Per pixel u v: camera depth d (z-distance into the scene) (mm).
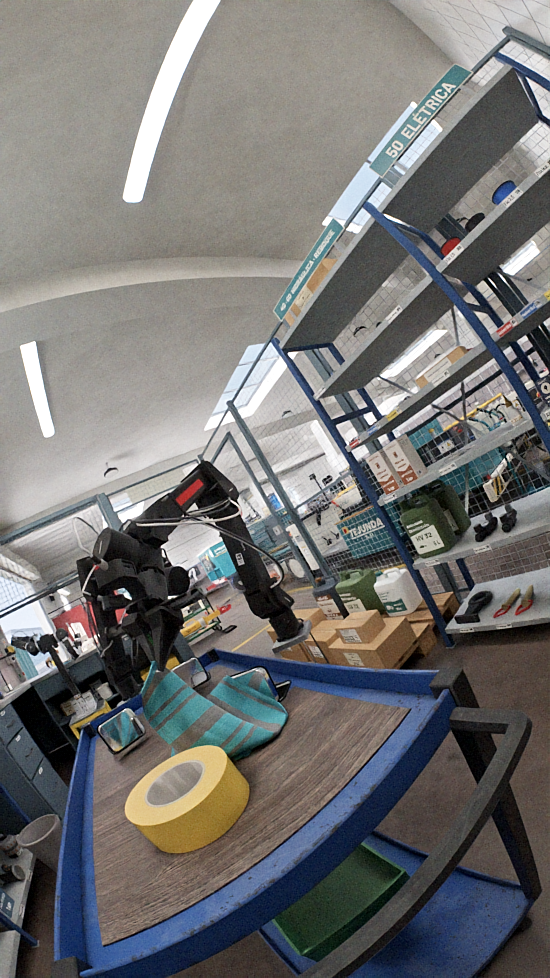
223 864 180
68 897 126
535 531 1039
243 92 1110
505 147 679
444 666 1454
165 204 1796
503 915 192
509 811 228
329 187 2241
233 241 2485
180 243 2231
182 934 87
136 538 525
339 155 1888
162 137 1255
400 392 11685
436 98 537
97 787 386
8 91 449
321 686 459
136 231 1899
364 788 221
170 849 207
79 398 3365
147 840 234
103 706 2236
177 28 519
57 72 506
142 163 1325
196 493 689
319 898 459
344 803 213
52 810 1209
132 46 548
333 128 1587
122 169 1353
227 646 4325
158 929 107
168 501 604
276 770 302
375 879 463
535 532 1040
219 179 1781
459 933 204
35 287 1703
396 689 339
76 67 534
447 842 117
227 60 836
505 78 323
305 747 324
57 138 910
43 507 5208
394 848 544
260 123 1401
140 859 202
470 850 476
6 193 1032
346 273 1318
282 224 2520
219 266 2532
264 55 849
